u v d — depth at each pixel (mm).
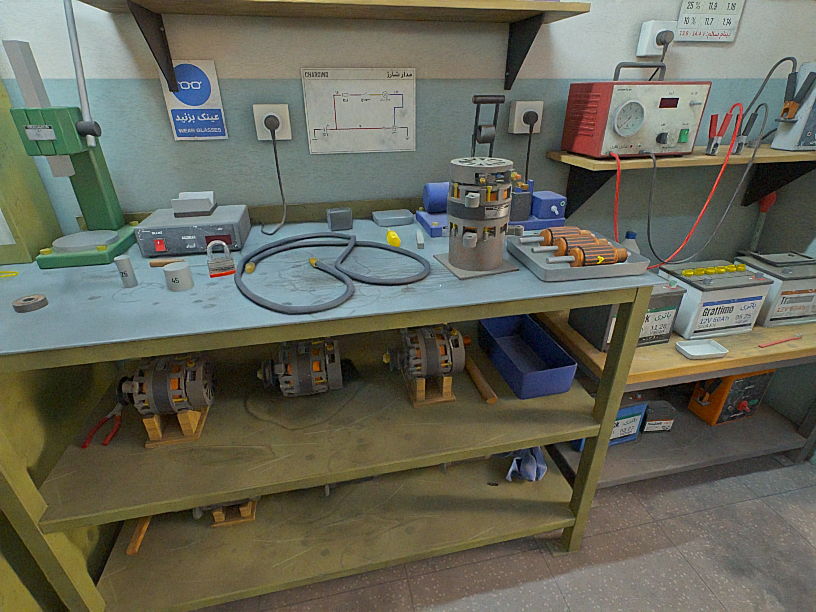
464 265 862
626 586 1141
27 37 929
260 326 682
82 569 894
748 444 1437
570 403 1068
